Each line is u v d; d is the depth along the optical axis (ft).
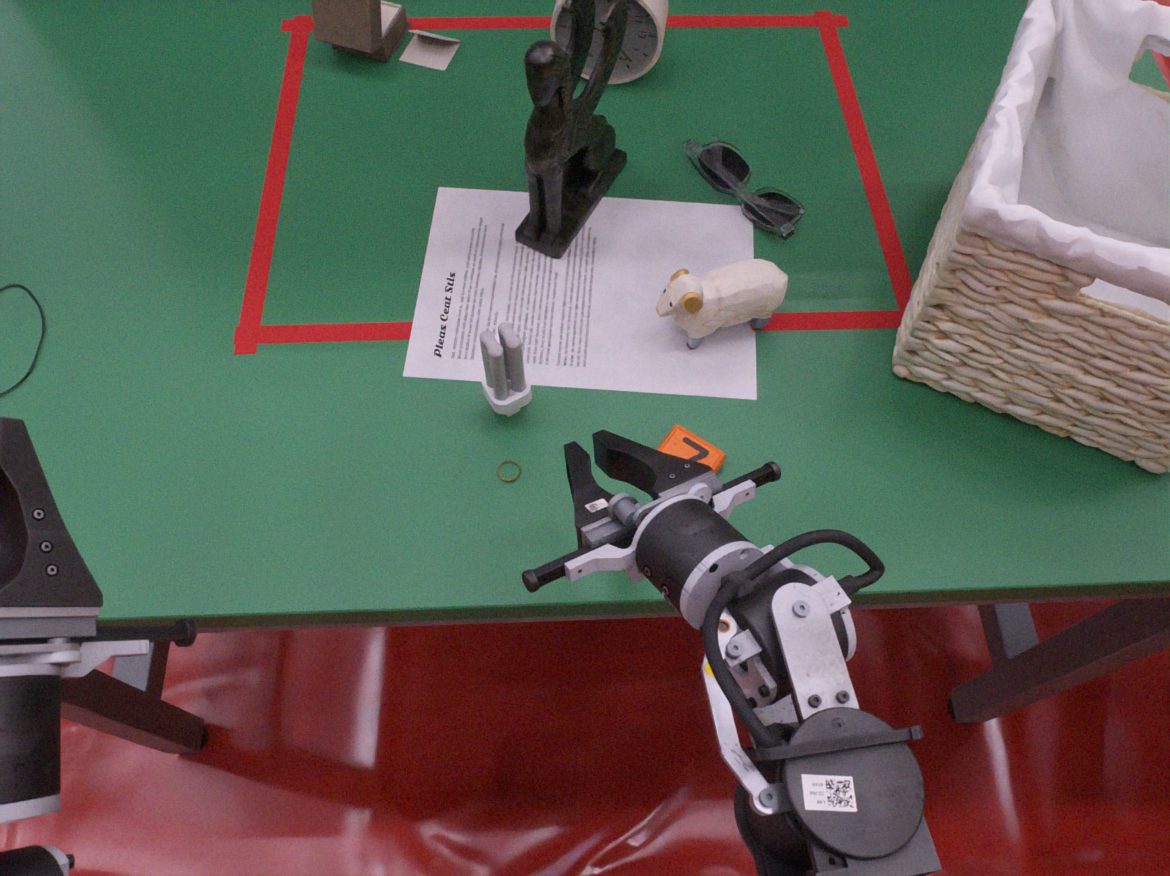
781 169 2.780
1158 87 2.974
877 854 1.191
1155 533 2.244
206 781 4.257
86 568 1.212
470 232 2.650
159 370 2.424
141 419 2.355
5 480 1.165
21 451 1.181
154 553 2.188
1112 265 1.794
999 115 1.955
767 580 1.489
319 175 2.746
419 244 2.629
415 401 2.390
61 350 2.449
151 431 2.339
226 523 2.226
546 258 2.609
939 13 3.124
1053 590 2.214
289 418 2.362
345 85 2.924
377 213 2.680
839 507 2.266
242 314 2.508
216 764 4.293
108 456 2.305
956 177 2.544
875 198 2.730
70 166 2.753
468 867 4.105
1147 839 4.188
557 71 2.084
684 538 1.573
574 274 2.584
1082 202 2.532
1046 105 2.369
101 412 2.363
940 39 3.063
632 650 4.570
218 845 4.131
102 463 2.296
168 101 2.884
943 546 2.222
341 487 2.274
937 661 4.562
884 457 2.331
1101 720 4.436
